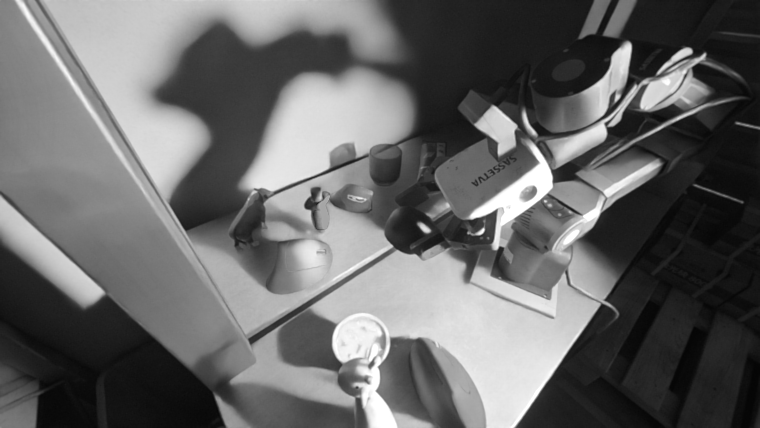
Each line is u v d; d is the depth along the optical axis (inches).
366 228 23.35
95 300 22.87
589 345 40.77
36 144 6.02
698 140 16.62
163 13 16.80
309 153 28.47
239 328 14.72
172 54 18.00
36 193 6.41
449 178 13.47
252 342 16.80
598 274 19.96
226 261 20.74
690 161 24.10
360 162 31.05
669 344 40.94
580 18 49.55
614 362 39.80
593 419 38.89
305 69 23.82
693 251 46.02
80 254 7.57
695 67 52.10
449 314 17.66
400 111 33.51
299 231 23.07
